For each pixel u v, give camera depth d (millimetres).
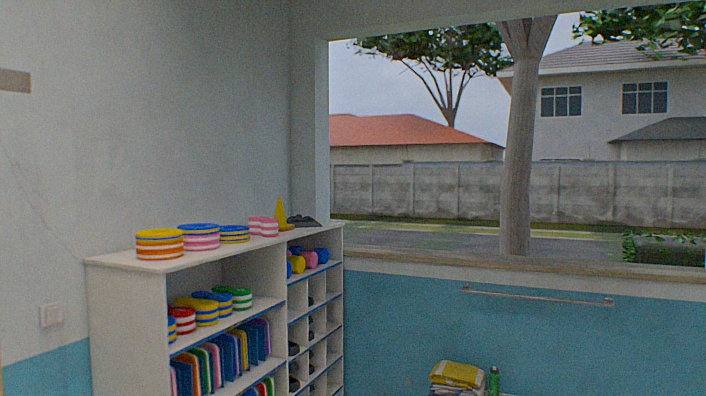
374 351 3164
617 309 2523
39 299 1712
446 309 2934
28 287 1673
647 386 2480
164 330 1712
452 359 2938
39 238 1709
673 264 3683
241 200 2832
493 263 2764
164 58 2244
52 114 1742
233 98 2734
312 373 2864
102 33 1926
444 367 2746
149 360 1757
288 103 3287
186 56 2377
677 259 3669
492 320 2817
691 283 2365
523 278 2726
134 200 2109
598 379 2584
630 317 2498
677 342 2408
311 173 3279
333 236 3128
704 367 2359
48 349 1745
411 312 3034
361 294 3177
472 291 2757
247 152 2873
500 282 2783
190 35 2397
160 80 2226
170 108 2291
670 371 2429
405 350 3068
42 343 1724
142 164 2145
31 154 1673
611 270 2504
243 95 2820
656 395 2463
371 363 3180
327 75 3390
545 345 2696
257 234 2531
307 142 3276
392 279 3075
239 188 2811
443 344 2957
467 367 2771
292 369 2611
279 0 3141
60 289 1789
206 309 2036
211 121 2567
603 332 2560
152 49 2174
